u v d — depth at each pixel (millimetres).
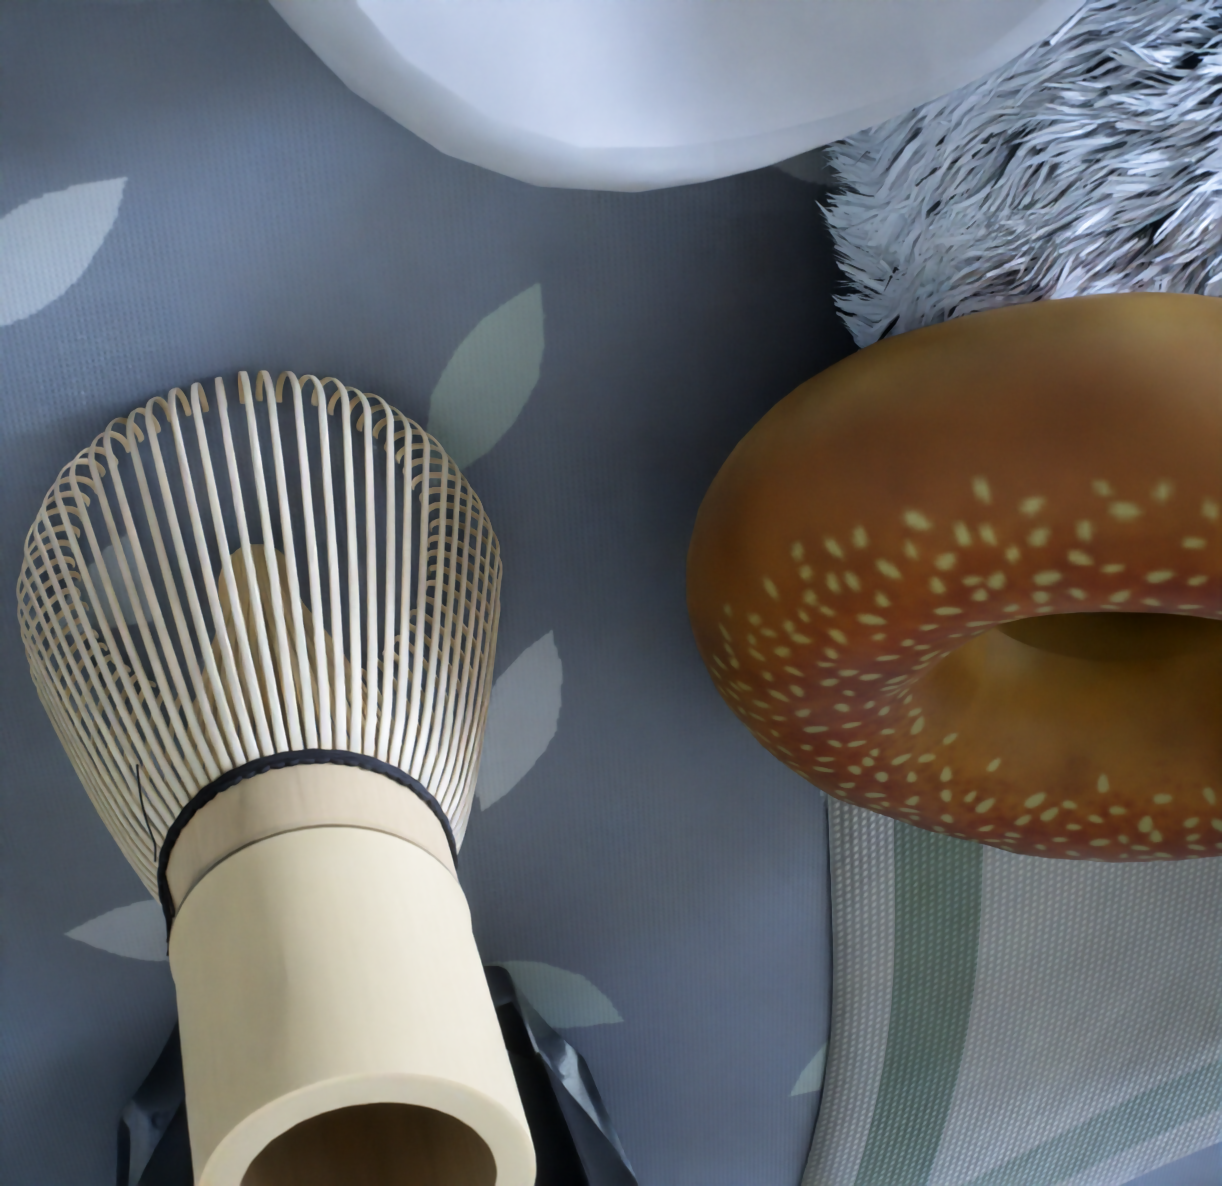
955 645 218
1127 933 319
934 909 305
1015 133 206
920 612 206
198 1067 166
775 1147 328
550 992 298
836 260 245
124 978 280
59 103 214
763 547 212
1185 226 208
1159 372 188
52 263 223
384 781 192
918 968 311
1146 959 323
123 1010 283
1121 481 188
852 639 213
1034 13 152
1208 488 186
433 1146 178
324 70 219
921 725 240
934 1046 322
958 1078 328
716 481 225
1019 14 152
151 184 221
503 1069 167
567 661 267
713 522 222
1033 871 306
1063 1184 350
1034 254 211
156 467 217
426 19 146
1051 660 251
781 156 163
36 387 231
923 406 197
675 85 157
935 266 218
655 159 159
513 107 151
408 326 237
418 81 149
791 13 154
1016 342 195
